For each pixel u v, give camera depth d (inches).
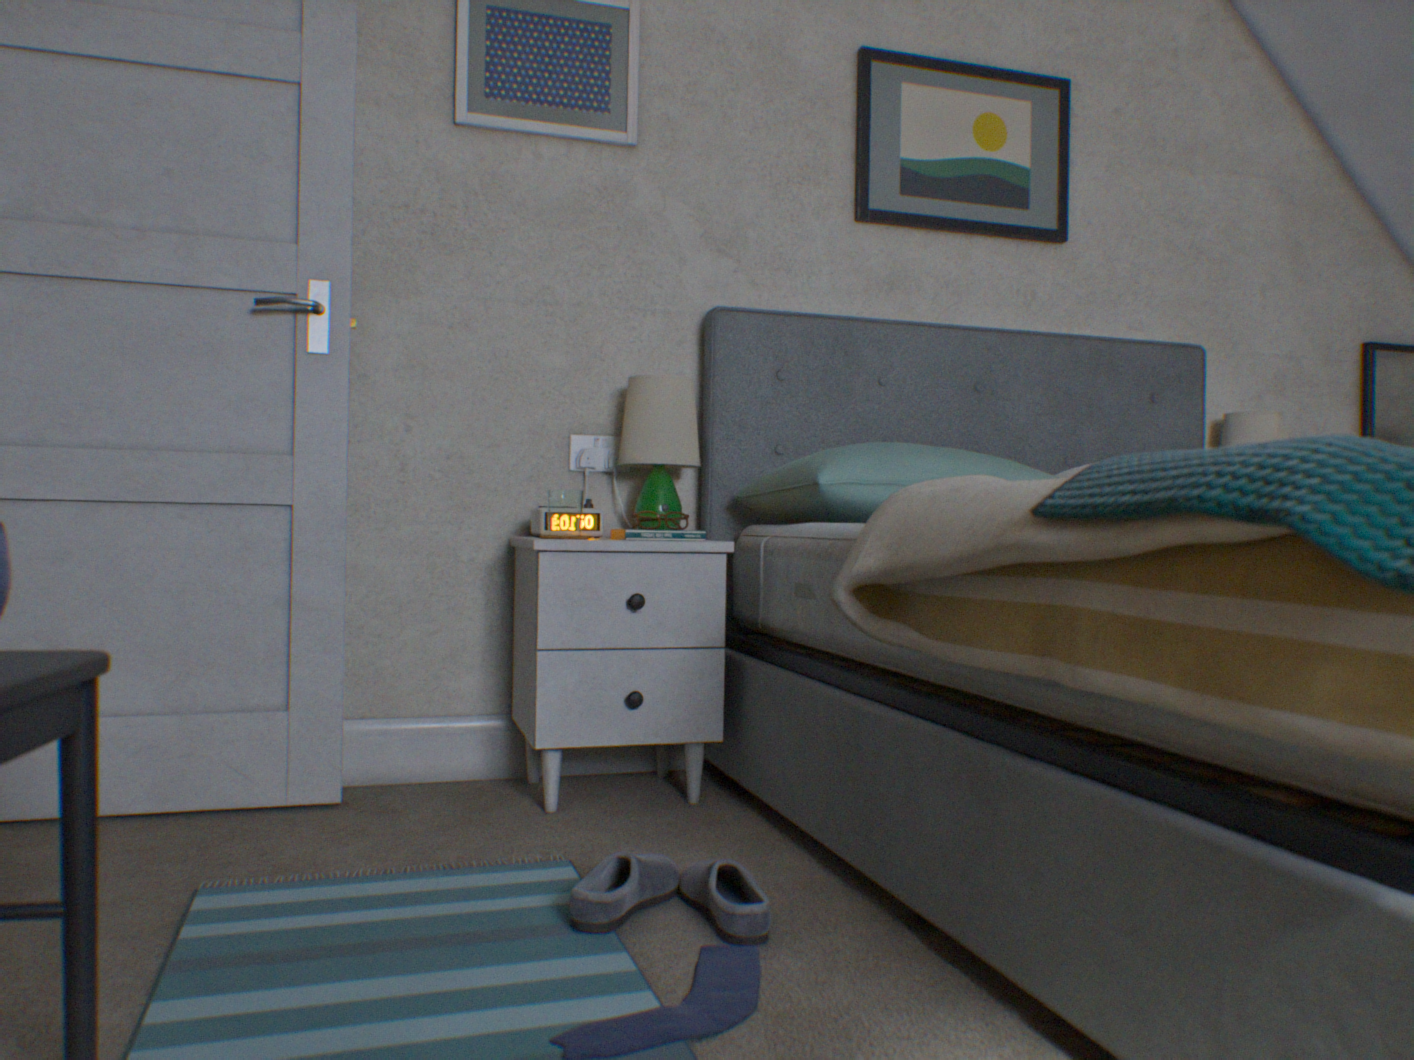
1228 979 39.04
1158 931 42.54
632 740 87.62
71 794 42.03
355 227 95.87
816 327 104.73
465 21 97.65
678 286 104.50
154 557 84.72
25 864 72.35
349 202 88.35
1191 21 121.83
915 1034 50.30
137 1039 47.96
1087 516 43.94
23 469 81.62
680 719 88.79
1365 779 35.83
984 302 114.23
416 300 97.40
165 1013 50.52
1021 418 110.88
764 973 56.87
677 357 104.49
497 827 83.19
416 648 97.47
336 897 66.45
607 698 87.02
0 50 81.59
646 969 57.11
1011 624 51.41
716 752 97.16
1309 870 35.98
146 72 84.48
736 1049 48.54
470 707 98.86
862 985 55.60
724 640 89.89
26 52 82.09
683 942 60.90
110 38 83.26
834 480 83.13
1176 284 121.32
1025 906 51.16
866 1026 51.02
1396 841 34.68
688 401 97.12
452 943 59.53
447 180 98.17
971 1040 49.81
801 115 108.16
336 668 88.14
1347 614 33.75
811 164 108.49
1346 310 128.38
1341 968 34.53
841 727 71.50
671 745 103.66
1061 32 116.90
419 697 97.55
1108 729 49.11
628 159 103.04
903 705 65.09
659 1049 47.92
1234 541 38.24
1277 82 125.35
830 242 109.11
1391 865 33.88
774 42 107.31
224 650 86.20
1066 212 115.94
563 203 101.24
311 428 87.54
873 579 61.62
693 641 89.10
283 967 55.94
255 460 86.34
